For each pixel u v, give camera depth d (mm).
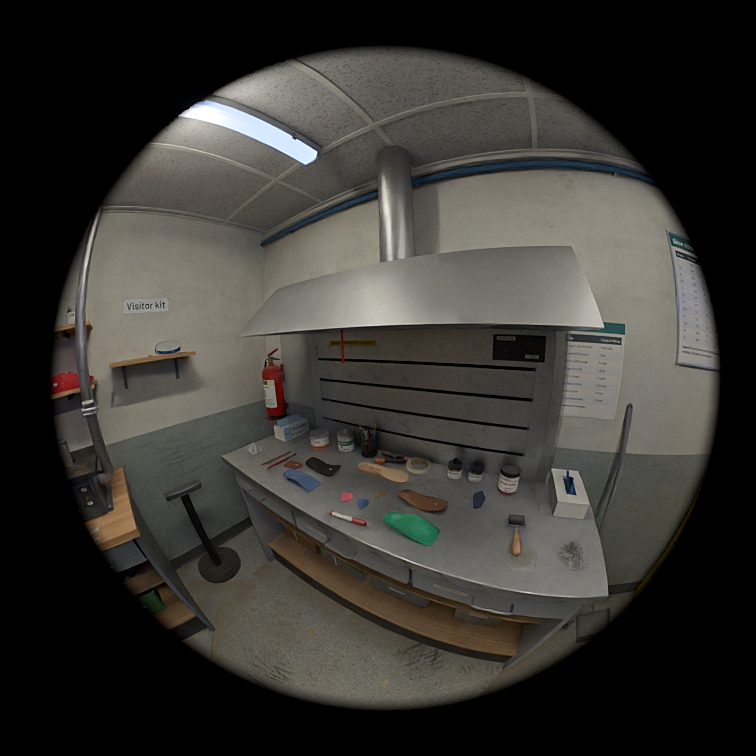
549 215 713
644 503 634
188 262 1121
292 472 985
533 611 403
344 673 578
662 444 590
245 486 1066
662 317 543
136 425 929
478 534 620
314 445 1222
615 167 444
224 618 757
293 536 1365
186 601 583
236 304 1484
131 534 450
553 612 371
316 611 964
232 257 1389
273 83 318
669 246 435
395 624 804
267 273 1611
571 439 829
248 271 1523
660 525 556
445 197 908
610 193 535
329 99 459
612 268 631
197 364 1280
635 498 666
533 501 727
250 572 1167
